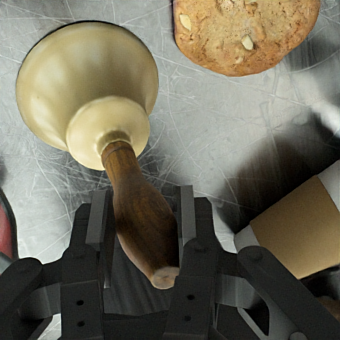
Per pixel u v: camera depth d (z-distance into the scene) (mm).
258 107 424
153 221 266
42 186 407
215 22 371
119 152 313
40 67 352
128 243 266
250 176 455
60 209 421
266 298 211
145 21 367
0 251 348
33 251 434
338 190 430
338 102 442
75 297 205
